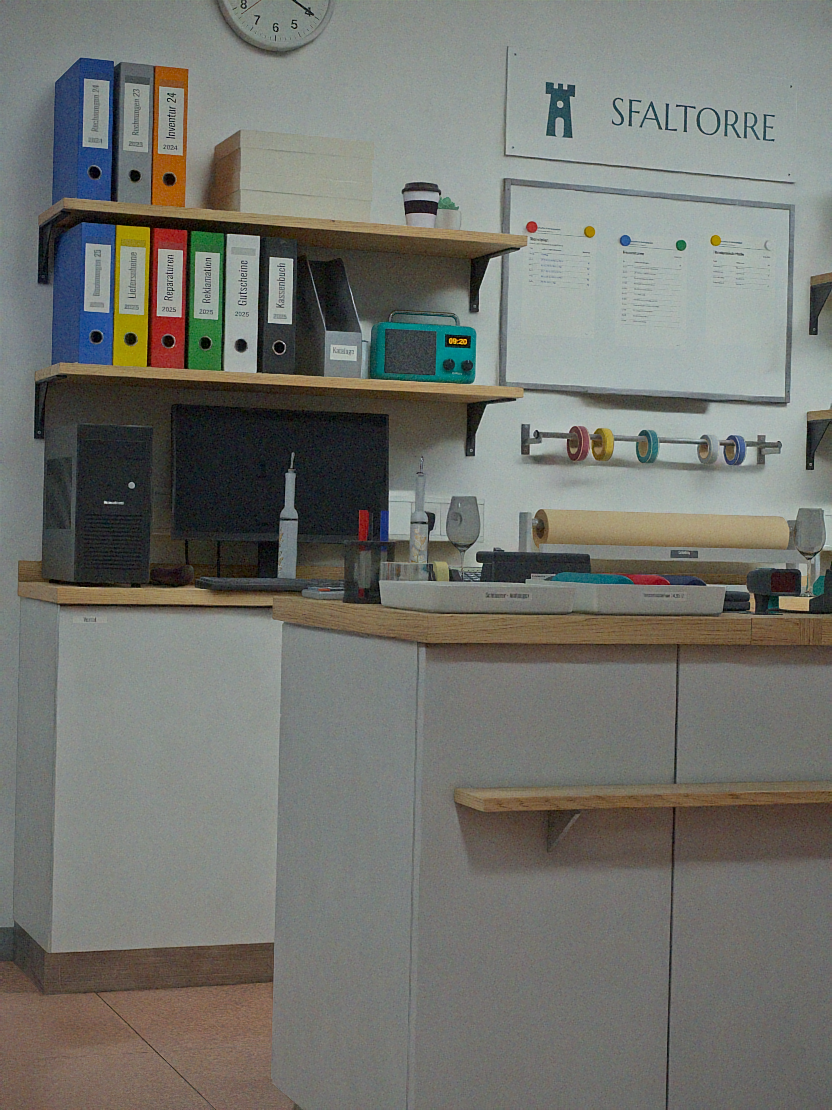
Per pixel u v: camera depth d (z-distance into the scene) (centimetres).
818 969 313.6
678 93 554.1
